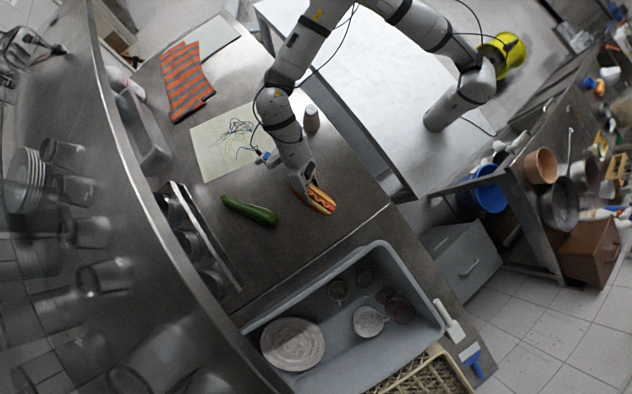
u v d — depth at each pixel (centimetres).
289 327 65.3
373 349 58.9
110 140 25.4
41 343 16.9
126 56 138.3
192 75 78.1
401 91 78.5
